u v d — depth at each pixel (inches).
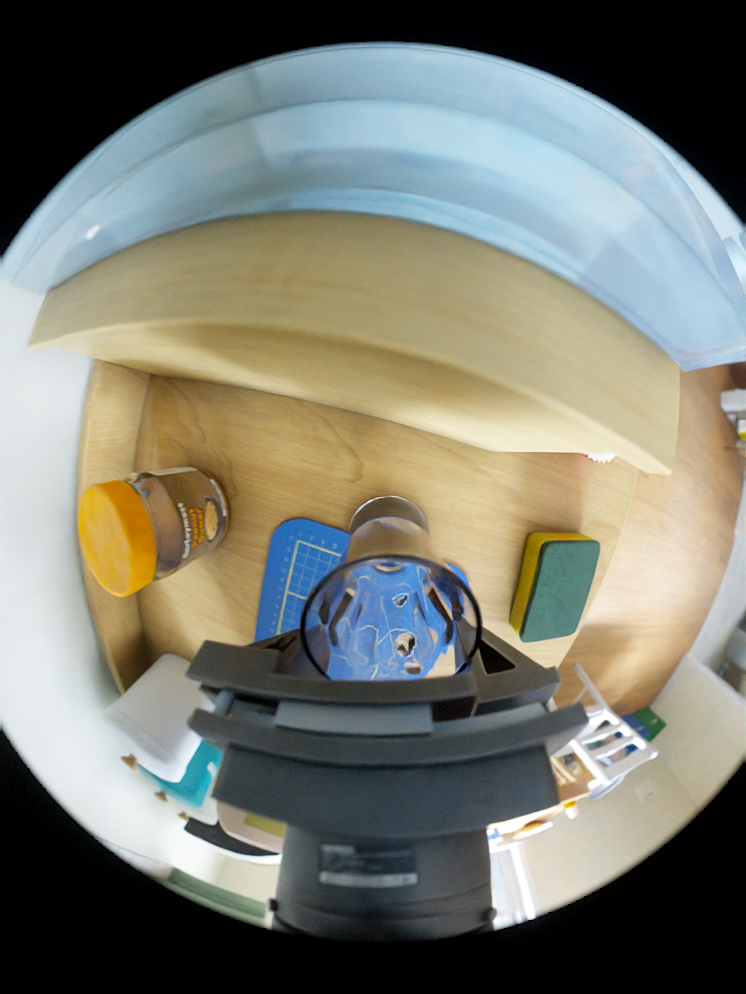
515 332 2.02
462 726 2.04
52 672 3.49
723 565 47.31
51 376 3.67
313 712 2.16
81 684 5.05
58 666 3.98
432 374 2.46
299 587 8.78
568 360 2.04
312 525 8.47
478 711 2.88
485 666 3.87
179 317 2.00
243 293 1.98
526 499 8.38
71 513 5.91
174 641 9.51
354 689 2.34
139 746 4.20
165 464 8.34
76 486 6.06
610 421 2.11
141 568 4.44
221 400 8.02
